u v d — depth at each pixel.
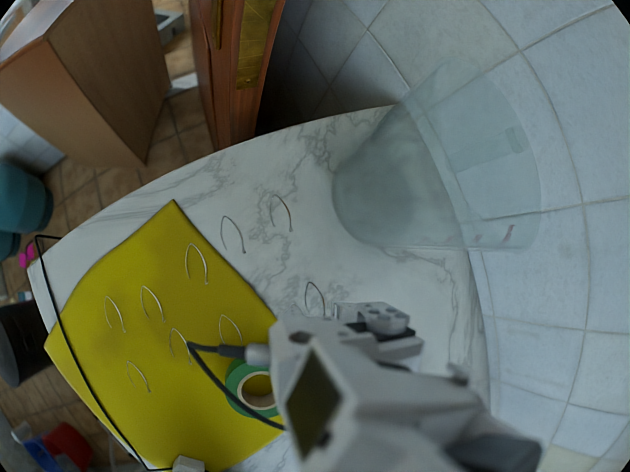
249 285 0.191
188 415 0.161
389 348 0.088
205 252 0.180
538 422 0.185
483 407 0.051
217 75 0.225
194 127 0.984
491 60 0.133
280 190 0.204
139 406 0.146
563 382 0.149
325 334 0.092
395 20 0.190
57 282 0.129
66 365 0.120
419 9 0.155
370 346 0.087
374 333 0.103
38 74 0.155
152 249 0.166
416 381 0.058
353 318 0.135
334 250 0.216
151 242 0.166
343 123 0.229
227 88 0.188
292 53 0.409
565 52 0.060
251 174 0.197
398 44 0.212
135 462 0.692
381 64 0.254
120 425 0.133
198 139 0.989
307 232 0.209
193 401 0.165
